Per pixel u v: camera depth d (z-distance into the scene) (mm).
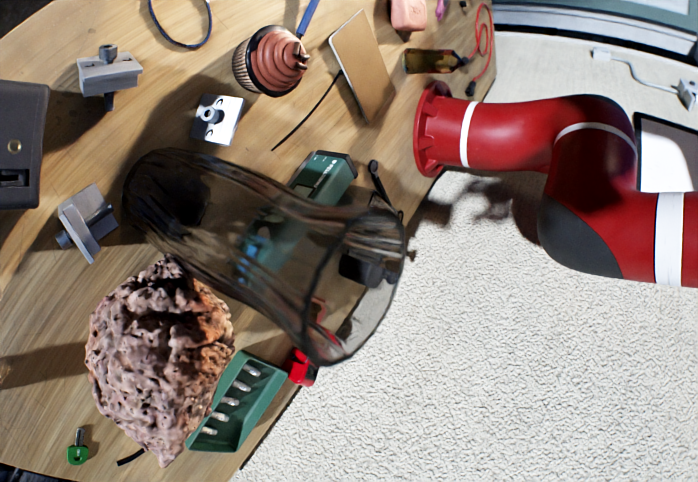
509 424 373
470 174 718
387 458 398
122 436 230
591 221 282
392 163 509
